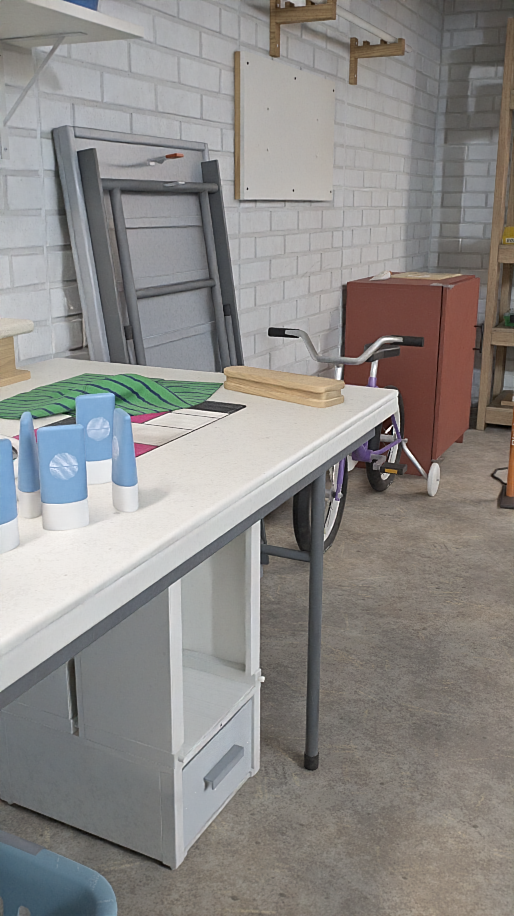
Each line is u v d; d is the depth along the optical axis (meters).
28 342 1.841
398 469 2.896
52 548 0.851
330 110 3.095
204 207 2.257
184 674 1.664
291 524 3.027
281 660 2.128
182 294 2.224
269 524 3.026
